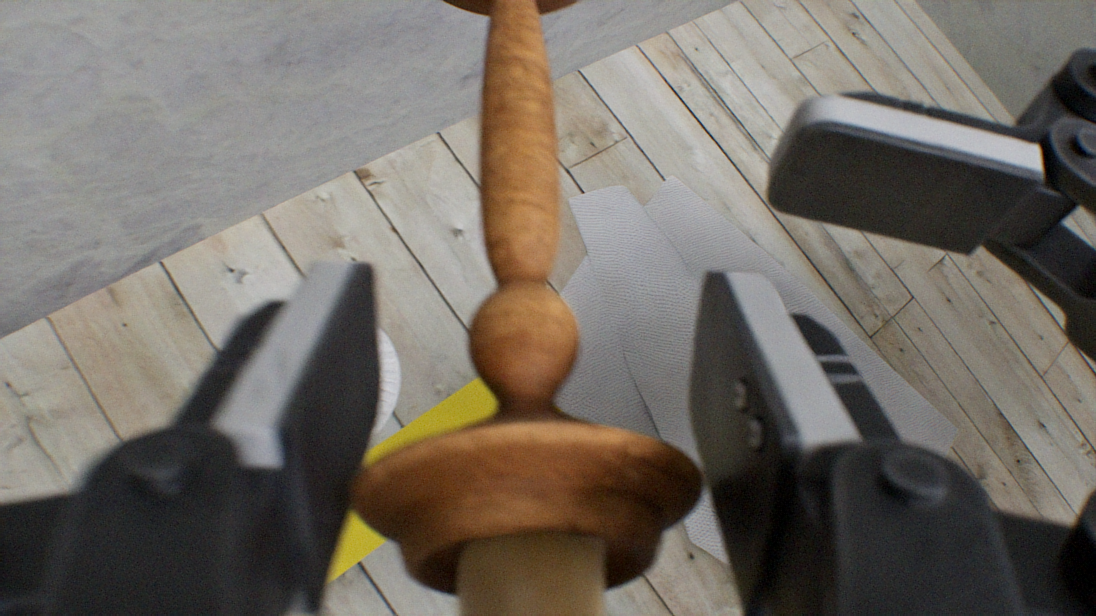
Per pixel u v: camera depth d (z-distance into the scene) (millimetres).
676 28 565
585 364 432
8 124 240
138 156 300
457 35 380
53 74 236
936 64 661
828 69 606
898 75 635
